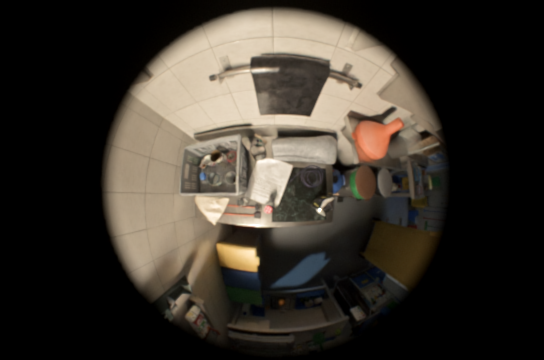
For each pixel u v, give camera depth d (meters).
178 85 0.171
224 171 0.582
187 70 0.137
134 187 0.184
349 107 0.316
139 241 0.167
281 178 0.581
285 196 0.571
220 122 0.454
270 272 1.280
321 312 0.818
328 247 1.328
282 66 0.139
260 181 0.579
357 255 1.294
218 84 0.228
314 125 0.504
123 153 0.127
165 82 0.135
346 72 0.167
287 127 0.513
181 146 0.455
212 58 0.132
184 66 0.120
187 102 0.261
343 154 0.882
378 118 0.314
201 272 0.503
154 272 0.179
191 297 0.299
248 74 0.213
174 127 0.369
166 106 0.230
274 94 0.224
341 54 0.118
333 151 0.472
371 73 0.135
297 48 0.130
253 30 0.081
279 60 0.129
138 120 0.157
